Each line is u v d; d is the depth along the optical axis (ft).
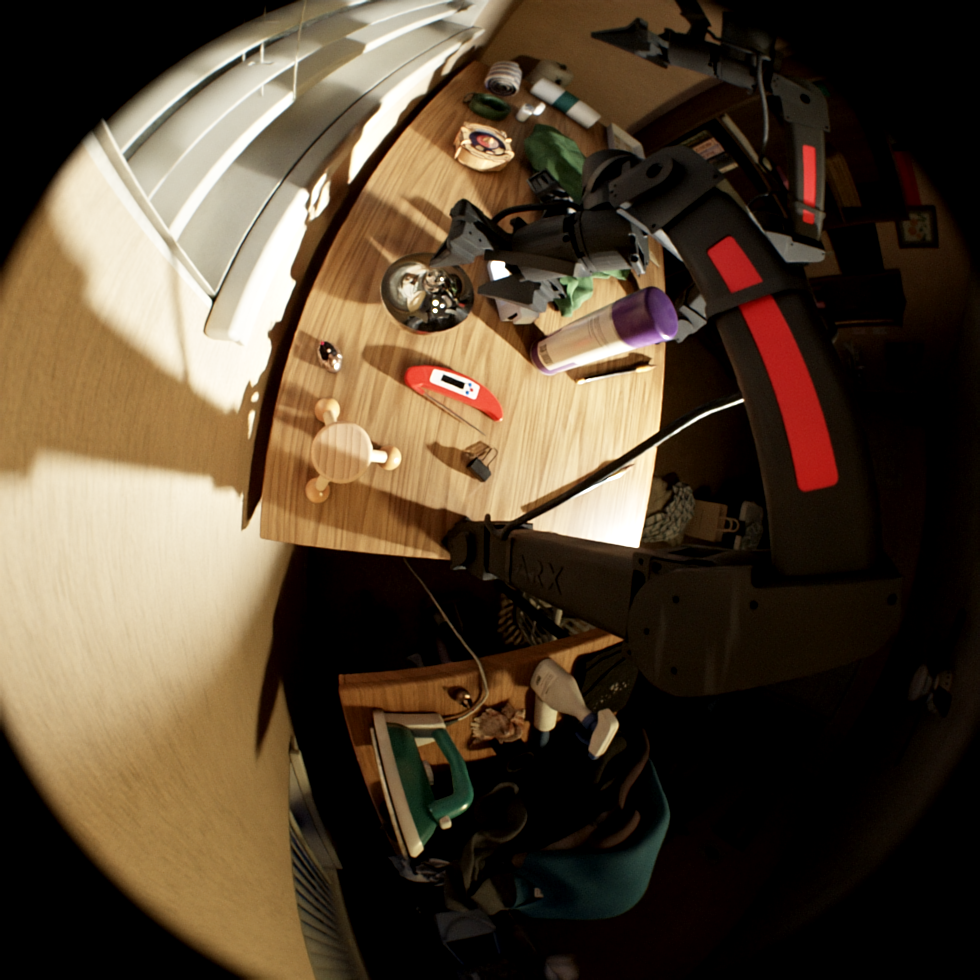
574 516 1.780
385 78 0.389
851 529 0.181
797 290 0.204
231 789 0.503
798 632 0.197
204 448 0.652
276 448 1.078
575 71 1.215
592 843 1.089
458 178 1.163
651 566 0.446
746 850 2.961
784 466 0.263
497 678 1.798
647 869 0.884
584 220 0.536
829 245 2.064
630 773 1.654
